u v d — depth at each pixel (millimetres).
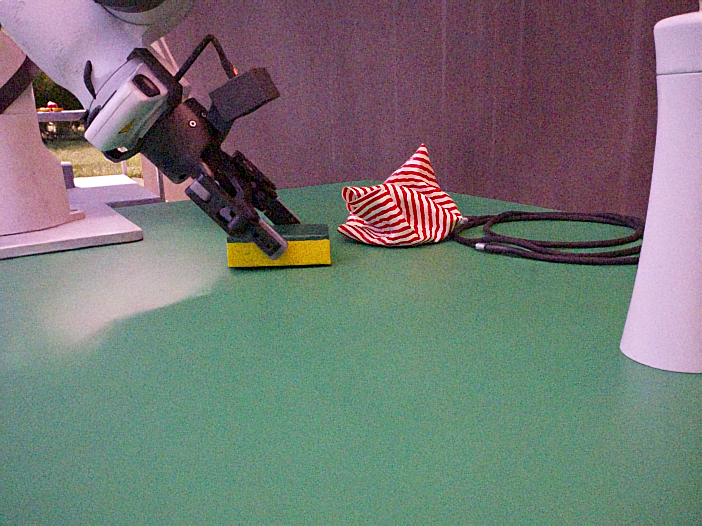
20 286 573
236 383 358
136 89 512
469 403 325
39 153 772
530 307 468
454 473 266
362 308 479
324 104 2955
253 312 479
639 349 366
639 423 300
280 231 614
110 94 548
